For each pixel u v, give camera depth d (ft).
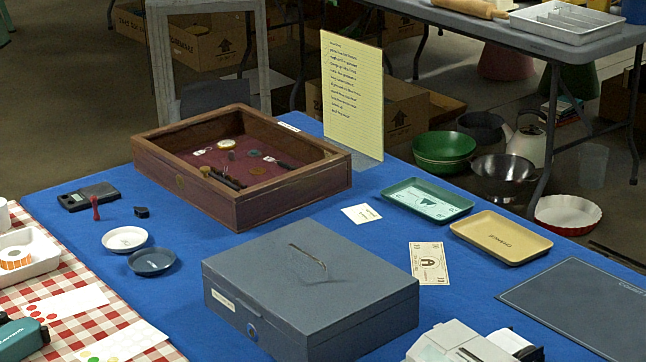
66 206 6.675
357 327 4.980
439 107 14.631
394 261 5.961
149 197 6.855
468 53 16.896
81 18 19.598
